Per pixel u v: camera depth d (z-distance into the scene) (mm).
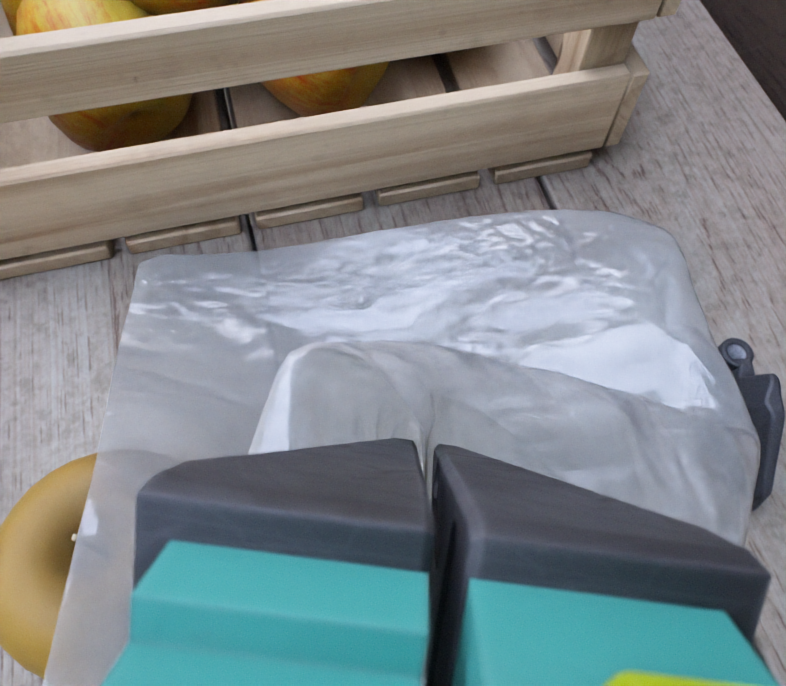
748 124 355
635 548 57
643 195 330
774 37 387
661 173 337
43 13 258
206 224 302
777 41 386
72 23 256
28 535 185
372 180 302
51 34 209
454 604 62
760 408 241
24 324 286
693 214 326
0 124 326
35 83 216
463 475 82
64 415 268
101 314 289
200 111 334
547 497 74
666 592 56
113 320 288
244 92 342
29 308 290
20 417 267
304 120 268
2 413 267
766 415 239
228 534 56
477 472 86
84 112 267
